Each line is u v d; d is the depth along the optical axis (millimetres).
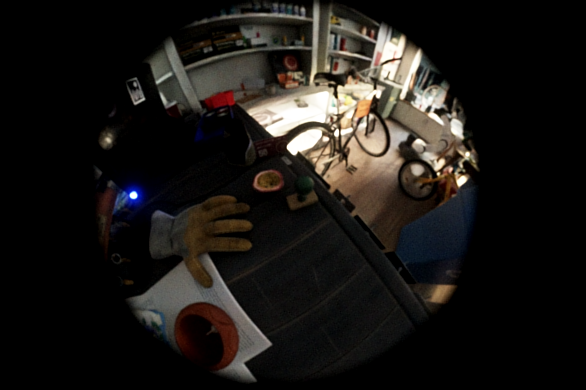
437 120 1419
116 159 154
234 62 786
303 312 139
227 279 165
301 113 1166
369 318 118
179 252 168
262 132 381
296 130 703
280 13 449
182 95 759
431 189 812
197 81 749
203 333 105
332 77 499
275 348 107
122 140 164
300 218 217
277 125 1057
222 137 340
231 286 159
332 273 165
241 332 119
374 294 137
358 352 90
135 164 222
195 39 450
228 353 73
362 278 154
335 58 1113
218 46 538
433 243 484
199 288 153
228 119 418
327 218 214
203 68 692
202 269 156
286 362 93
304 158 322
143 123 232
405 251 724
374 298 134
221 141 349
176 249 169
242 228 193
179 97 755
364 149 1575
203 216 200
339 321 124
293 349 105
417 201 1108
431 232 548
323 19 584
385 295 133
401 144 1499
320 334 116
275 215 223
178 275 162
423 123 1727
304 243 193
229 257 184
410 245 704
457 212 382
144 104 229
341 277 160
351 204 238
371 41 854
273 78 1088
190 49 464
